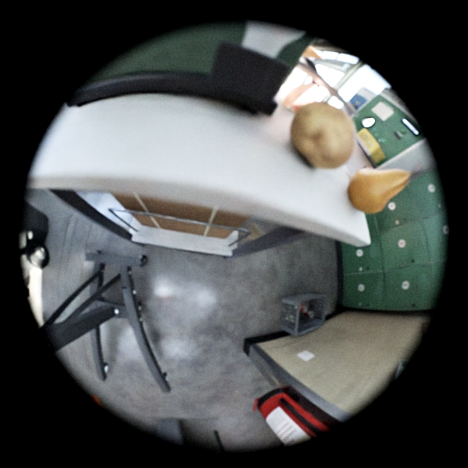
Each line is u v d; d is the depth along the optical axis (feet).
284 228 1.034
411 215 1.557
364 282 3.073
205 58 0.176
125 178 0.191
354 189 0.411
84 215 0.716
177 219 1.259
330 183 0.433
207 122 0.287
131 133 0.201
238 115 0.350
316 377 1.004
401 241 1.922
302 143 0.322
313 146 0.300
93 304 1.386
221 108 0.335
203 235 2.291
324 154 0.283
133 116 0.213
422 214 1.144
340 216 0.391
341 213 0.402
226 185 0.247
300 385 0.929
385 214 2.558
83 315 0.822
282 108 0.573
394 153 1.440
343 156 0.252
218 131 0.288
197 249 2.224
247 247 1.738
